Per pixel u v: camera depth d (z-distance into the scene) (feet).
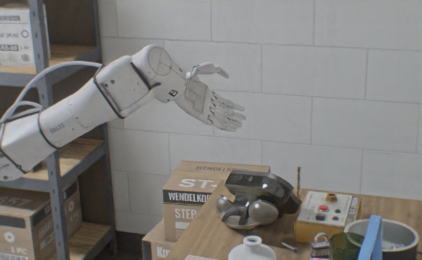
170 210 8.604
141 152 10.145
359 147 9.146
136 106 4.452
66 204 10.065
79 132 4.619
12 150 4.654
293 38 8.916
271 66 9.128
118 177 10.407
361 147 9.138
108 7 9.528
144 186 10.326
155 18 9.380
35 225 9.319
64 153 9.693
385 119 8.918
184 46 9.393
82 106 4.520
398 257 5.064
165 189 8.518
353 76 8.853
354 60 8.781
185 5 9.194
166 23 9.358
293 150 9.434
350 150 9.196
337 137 9.189
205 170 9.018
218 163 9.225
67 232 10.165
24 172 4.761
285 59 9.040
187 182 8.681
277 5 8.834
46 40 8.299
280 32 8.940
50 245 9.737
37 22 8.128
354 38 8.689
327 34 8.771
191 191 8.452
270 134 9.455
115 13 9.527
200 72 4.946
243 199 6.001
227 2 9.012
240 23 9.056
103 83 4.465
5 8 8.687
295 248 5.705
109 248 10.888
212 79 9.434
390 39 8.564
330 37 8.773
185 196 8.493
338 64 8.858
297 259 5.627
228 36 9.163
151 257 8.874
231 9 9.028
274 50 9.043
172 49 9.459
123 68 4.430
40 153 4.693
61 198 8.960
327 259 5.400
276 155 9.533
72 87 10.046
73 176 9.238
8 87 10.369
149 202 10.395
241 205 5.979
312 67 8.971
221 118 5.048
